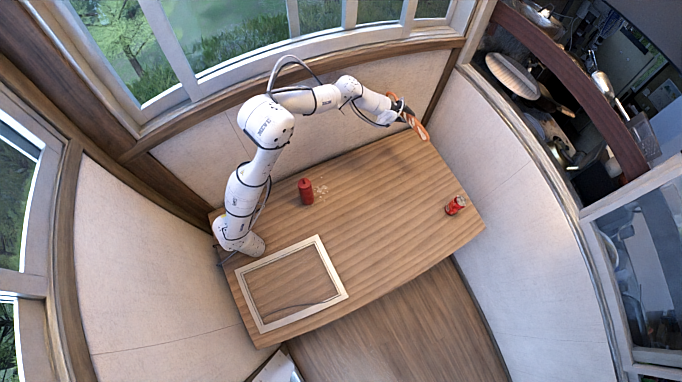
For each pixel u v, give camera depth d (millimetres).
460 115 1003
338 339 1372
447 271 1560
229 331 791
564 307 640
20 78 124
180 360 420
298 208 1040
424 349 1327
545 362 747
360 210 1041
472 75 850
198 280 777
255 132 422
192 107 542
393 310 1455
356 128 1032
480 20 645
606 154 633
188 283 693
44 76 173
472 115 929
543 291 777
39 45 128
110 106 370
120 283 363
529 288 876
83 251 279
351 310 867
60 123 256
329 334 1386
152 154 581
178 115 534
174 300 559
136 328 340
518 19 537
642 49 724
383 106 728
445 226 1012
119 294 342
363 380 1243
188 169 732
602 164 607
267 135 417
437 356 1298
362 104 702
